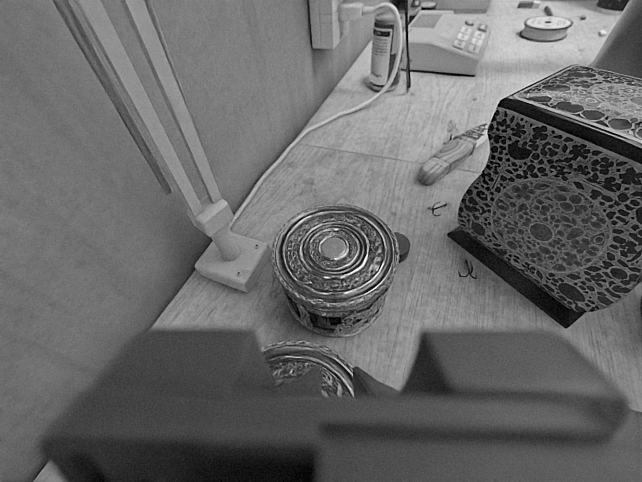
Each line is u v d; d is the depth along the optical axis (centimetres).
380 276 19.8
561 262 20.6
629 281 17.5
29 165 15.7
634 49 37.0
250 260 27.2
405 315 24.3
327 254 21.3
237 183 33.8
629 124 15.3
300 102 43.4
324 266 20.7
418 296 25.3
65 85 16.3
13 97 14.5
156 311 27.1
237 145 32.0
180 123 17.2
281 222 32.7
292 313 25.3
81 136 17.7
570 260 20.0
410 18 60.4
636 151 14.6
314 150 41.1
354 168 37.5
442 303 24.6
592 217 17.7
